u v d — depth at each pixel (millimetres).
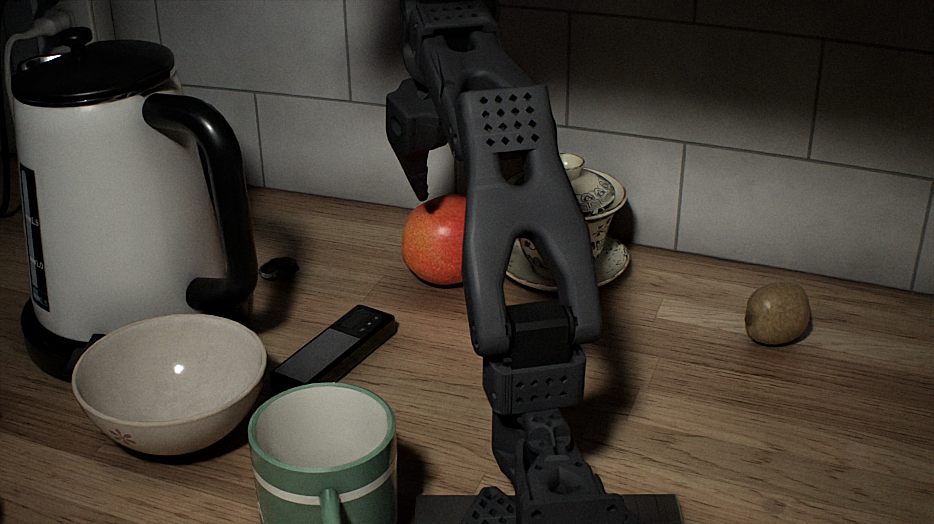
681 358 787
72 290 793
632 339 814
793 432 704
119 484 719
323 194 1062
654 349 800
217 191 733
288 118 1035
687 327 821
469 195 583
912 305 820
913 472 656
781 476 668
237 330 763
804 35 779
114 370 765
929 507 628
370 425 634
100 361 757
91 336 806
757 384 752
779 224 864
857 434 694
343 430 649
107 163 748
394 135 777
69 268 785
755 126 833
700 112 849
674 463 690
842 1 753
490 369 593
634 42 846
